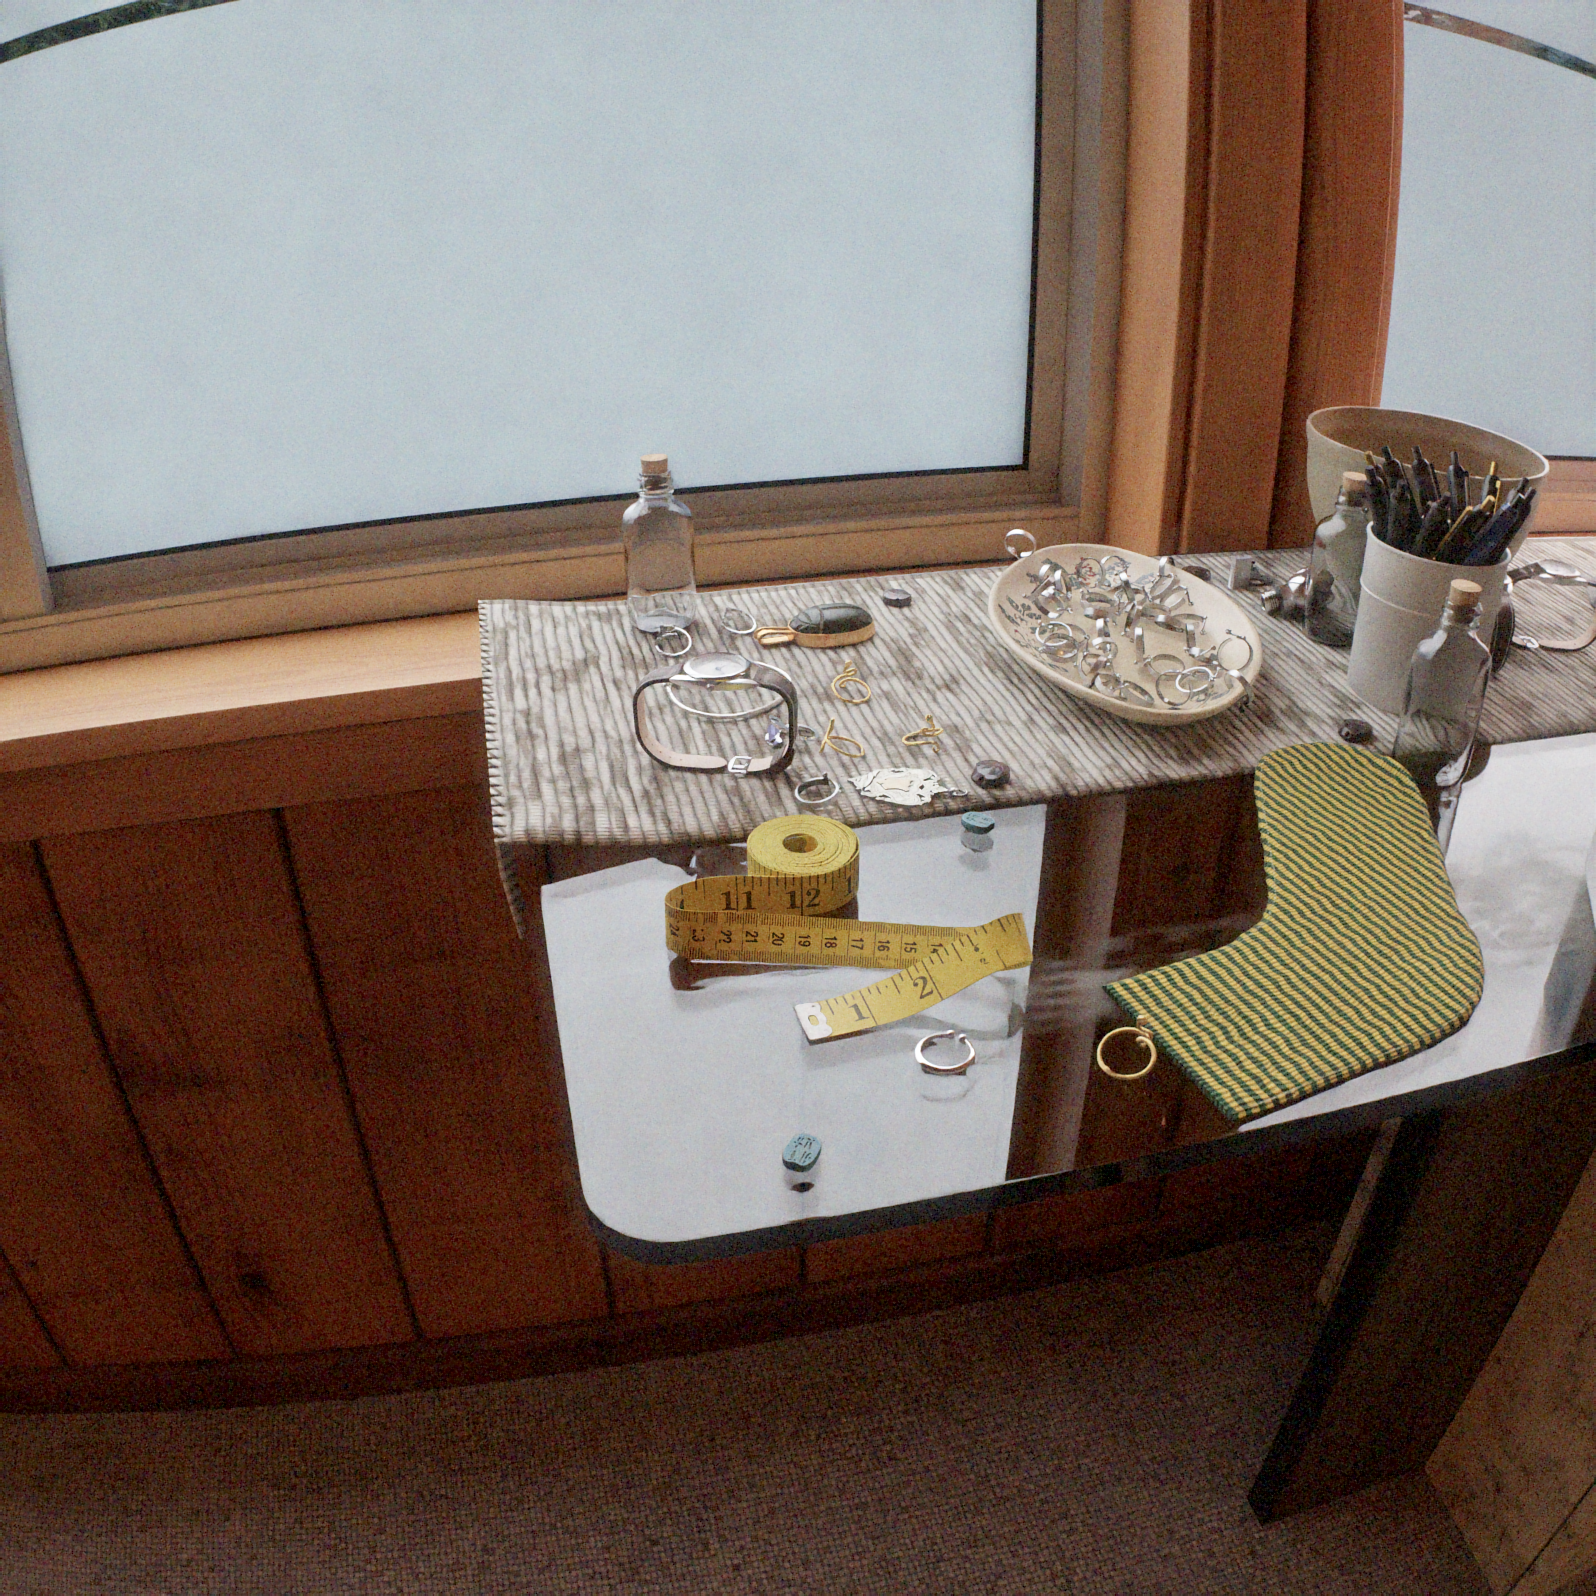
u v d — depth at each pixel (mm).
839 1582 1045
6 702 856
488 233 873
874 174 905
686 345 943
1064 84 888
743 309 938
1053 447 1035
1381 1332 923
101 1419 1154
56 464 880
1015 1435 1171
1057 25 864
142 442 889
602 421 959
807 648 775
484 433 944
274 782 879
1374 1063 467
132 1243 1073
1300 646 775
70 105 752
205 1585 1007
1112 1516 1088
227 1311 1136
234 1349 1170
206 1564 1027
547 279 898
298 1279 1130
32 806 847
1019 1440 1166
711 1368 1247
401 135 825
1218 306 846
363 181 835
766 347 955
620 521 995
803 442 998
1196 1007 496
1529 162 978
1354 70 768
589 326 921
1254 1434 1150
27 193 776
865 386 985
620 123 852
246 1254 1104
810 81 861
